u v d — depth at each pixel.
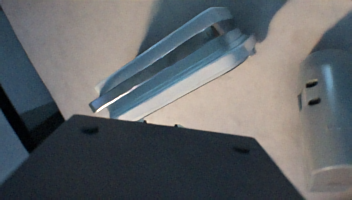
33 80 1.587
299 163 0.441
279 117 0.420
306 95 0.321
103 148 0.086
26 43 0.494
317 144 0.293
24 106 1.689
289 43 0.374
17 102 1.692
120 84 0.302
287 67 0.388
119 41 0.442
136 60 0.318
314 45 0.367
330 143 0.281
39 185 0.063
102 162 0.078
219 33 0.260
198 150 0.095
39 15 0.464
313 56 0.333
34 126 0.872
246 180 0.080
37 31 0.477
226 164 0.088
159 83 0.316
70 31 0.459
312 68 0.323
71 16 0.448
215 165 0.086
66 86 0.508
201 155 0.091
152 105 0.283
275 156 0.448
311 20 0.356
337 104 0.290
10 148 0.622
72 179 0.068
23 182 0.063
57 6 0.448
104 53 0.458
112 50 0.452
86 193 0.063
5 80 1.648
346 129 0.278
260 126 0.434
